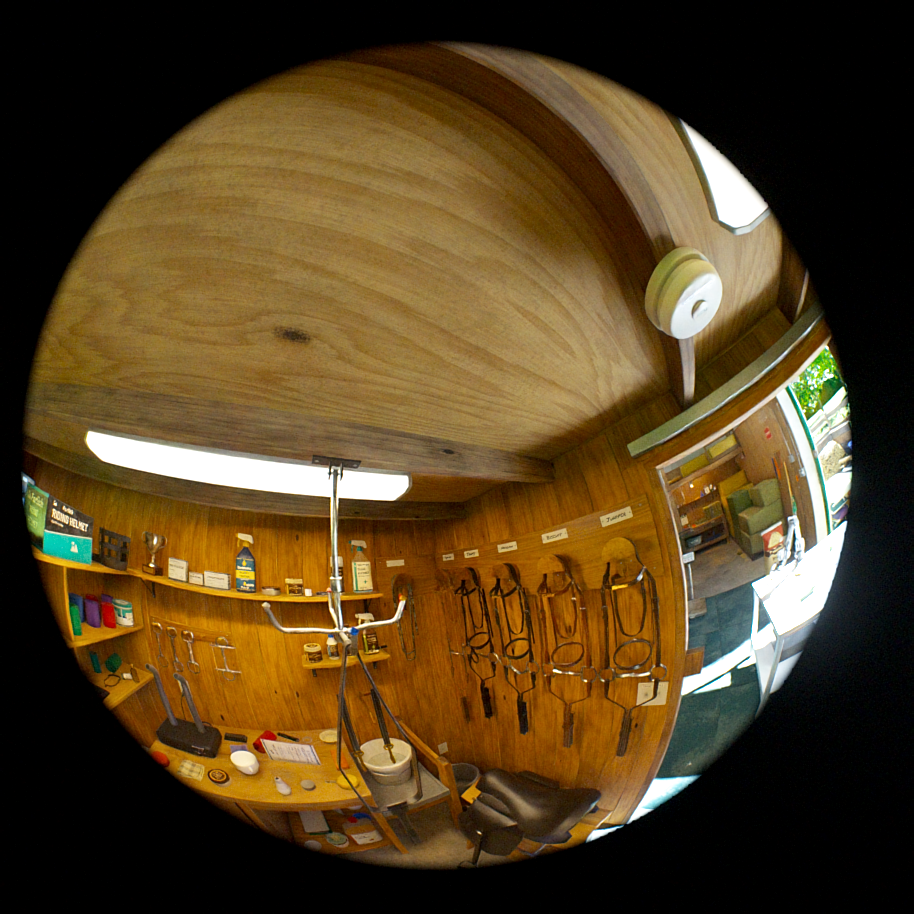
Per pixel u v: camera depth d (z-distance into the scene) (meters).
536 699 0.612
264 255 0.151
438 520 1.510
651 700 0.219
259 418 0.368
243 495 0.724
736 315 0.166
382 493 0.761
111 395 0.143
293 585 0.854
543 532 0.830
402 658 1.037
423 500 1.164
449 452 0.596
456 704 0.985
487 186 0.126
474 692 0.918
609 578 0.563
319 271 0.195
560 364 0.393
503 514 1.053
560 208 0.139
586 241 0.172
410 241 0.185
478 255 0.207
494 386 0.441
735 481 2.482
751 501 1.721
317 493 0.689
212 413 0.310
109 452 0.214
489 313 0.288
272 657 0.691
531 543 0.868
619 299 0.246
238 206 0.082
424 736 0.762
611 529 0.601
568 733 0.360
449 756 0.696
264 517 1.022
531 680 0.679
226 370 0.276
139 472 0.433
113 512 0.389
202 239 0.090
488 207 0.150
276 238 0.139
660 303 0.144
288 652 0.754
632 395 0.504
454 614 1.223
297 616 0.885
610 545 0.532
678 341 0.213
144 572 0.393
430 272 0.225
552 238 0.178
